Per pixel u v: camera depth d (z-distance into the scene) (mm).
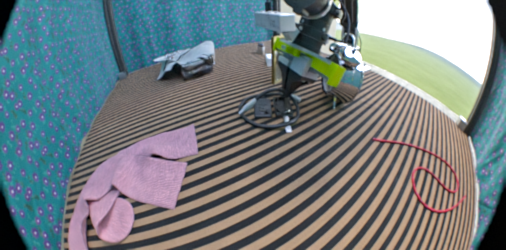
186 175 200
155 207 154
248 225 145
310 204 160
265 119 300
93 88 344
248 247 123
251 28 936
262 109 316
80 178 160
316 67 223
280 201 167
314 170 200
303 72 237
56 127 144
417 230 82
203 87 433
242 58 662
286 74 284
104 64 449
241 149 240
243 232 138
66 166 152
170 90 435
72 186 139
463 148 135
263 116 300
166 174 195
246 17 881
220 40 885
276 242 127
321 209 152
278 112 315
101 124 305
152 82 512
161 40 708
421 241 66
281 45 308
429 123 245
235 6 809
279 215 153
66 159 158
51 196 75
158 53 736
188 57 579
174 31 711
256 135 265
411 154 187
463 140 153
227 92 399
